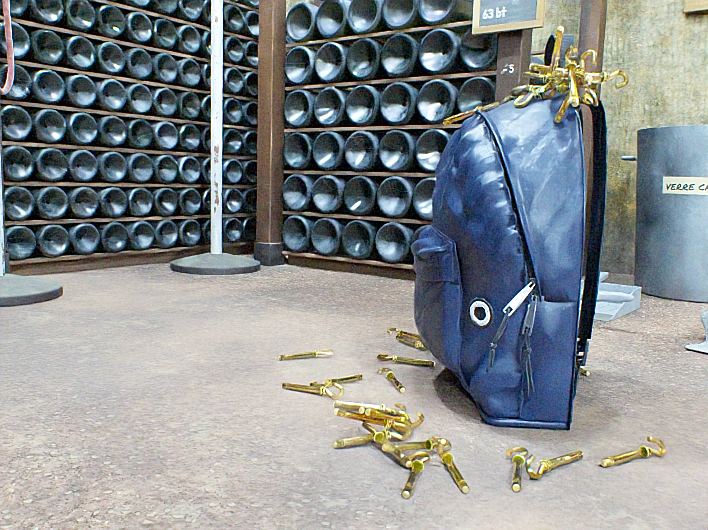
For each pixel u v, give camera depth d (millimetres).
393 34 1777
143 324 1217
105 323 1215
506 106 802
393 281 1821
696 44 1951
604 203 769
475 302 745
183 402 803
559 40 728
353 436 713
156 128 1966
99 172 1842
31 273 1743
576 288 717
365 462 649
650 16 2017
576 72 741
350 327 1242
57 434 695
